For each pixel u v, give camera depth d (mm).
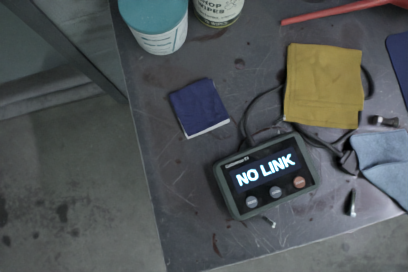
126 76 642
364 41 654
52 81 1401
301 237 594
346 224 597
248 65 645
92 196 1470
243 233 596
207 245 592
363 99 611
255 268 1420
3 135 1513
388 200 604
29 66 1192
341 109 626
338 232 595
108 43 900
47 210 1460
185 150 619
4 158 1496
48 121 1523
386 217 599
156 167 614
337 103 625
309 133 606
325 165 615
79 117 1526
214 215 601
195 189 608
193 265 587
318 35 655
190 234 596
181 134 624
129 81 641
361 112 622
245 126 606
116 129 1517
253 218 600
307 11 663
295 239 594
